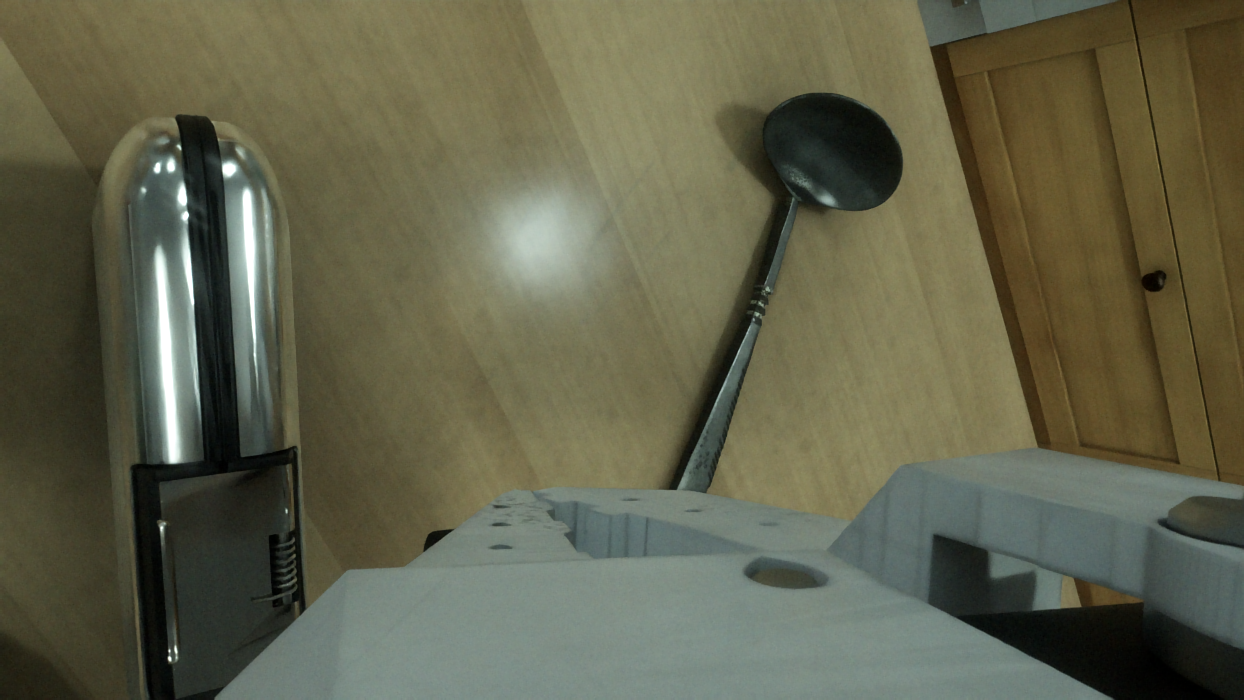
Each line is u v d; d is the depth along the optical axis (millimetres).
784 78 240
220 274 97
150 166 94
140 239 94
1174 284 1395
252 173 99
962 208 288
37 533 154
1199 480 58
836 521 84
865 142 239
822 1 246
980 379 301
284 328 104
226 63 164
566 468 213
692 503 95
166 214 94
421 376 190
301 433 177
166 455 97
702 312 232
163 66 159
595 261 212
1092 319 1554
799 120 232
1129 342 1521
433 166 188
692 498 99
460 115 190
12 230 148
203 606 99
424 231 188
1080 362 1622
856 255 262
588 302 212
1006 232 1589
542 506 96
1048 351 1655
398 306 186
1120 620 52
